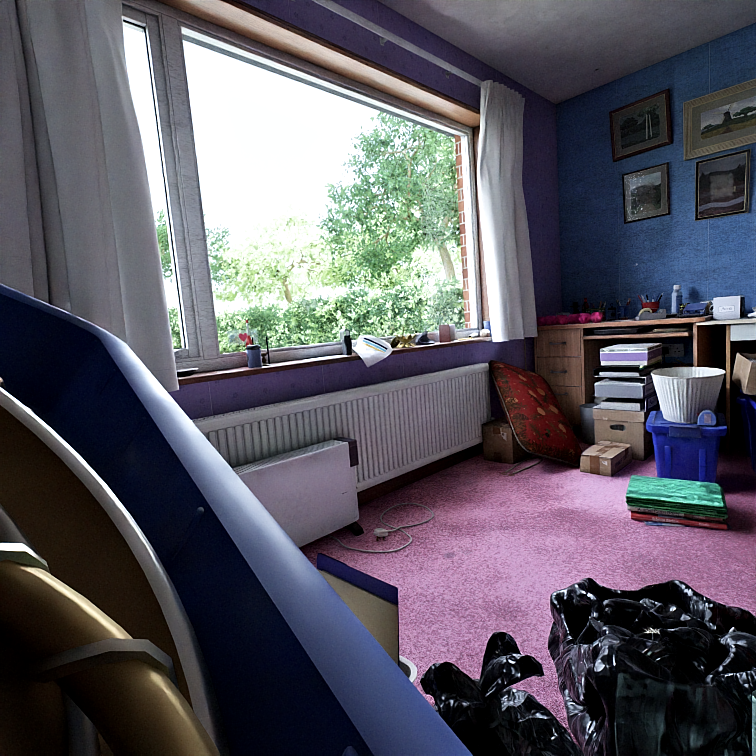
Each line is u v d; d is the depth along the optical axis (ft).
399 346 8.180
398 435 7.623
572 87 10.891
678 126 9.982
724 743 2.678
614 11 8.231
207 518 0.407
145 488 0.514
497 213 9.220
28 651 0.232
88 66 4.469
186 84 5.892
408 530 6.440
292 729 0.257
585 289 11.791
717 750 2.668
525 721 2.495
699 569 4.982
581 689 2.933
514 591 4.840
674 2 8.126
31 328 0.968
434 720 0.248
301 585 0.321
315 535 6.064
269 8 6.154
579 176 11.530
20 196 4.029
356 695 0.248
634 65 10.130
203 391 5.688
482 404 9.277
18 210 4.003
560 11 8.107
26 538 0.297
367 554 5.855
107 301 4.457
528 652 3.949
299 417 6.273
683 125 9.780
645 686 2.679
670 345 10.532
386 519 6.869
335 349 7.631
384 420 7.421
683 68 9.791
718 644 3.109
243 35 6.354
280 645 0.289
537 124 11.102
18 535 0.293
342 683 0.255
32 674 0.226
